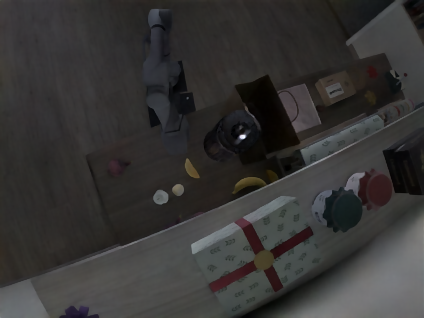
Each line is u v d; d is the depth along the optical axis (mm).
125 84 1884
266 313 391
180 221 987
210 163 1030
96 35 1877
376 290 315
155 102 670
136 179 975
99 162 955
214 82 2006
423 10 1287
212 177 1026
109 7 1919
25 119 1711
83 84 1825
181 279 398
